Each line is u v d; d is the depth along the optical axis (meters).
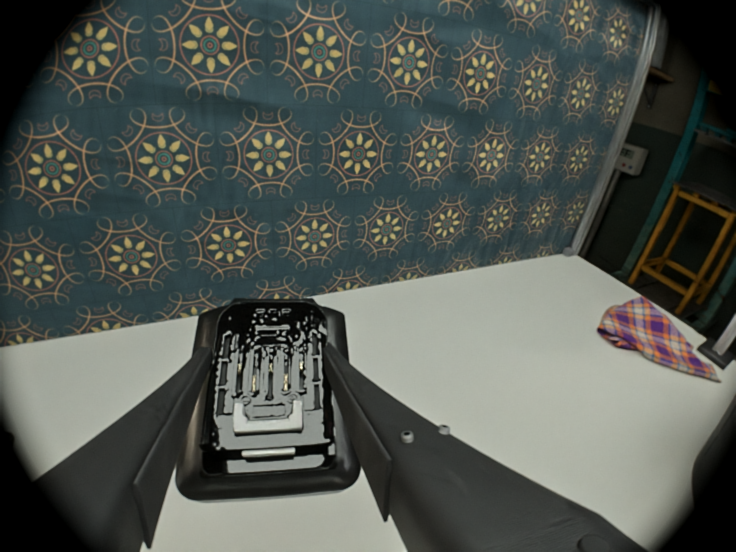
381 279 0.606
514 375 0.455
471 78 0.471
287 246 0.494
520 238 0.707
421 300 0.582
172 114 0.349
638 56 0.575
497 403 0.413
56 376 0.366
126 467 0.054
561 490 0.322
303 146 0.429
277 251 0.492
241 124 0.385
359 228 0.529
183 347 0.436
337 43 0.379
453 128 0.503
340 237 0.523
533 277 0.691
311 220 0.488
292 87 0.386
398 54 0.414
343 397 0.099
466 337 0.512
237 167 0.409
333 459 0.120
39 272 0.366
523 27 0.458
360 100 0.427
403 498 0.057
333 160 0.455
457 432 0.374
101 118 0.321
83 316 0.418
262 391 0.121
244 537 0.263
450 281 0.644
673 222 1.805
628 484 0.327
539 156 0.606
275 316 0.149
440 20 0.409
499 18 0.437
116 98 0.318
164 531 0.255
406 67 0.427
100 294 0.415
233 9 0.320
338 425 0.128
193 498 0.106
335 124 0.430
